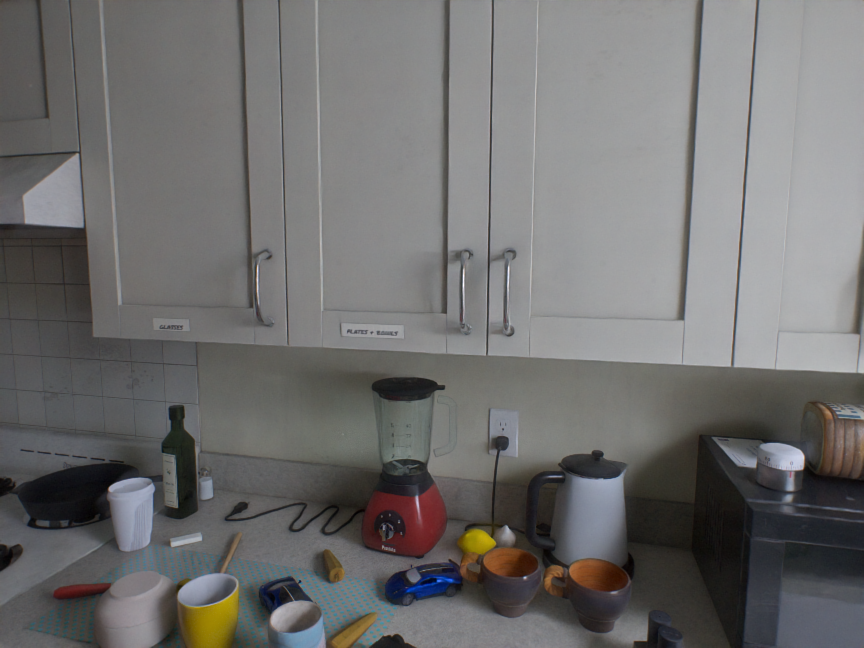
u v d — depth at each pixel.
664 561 1.121
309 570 1.078
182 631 0.810
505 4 0.850
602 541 1.022
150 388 1.502
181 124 1.030
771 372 1.107
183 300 1.073
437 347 0.941
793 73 0.763
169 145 1.041
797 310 0.801
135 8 1.027
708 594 1.009
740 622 0.803
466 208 0.901
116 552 1.145
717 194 0.804
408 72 0.909
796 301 0.800
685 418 1.160
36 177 1.034
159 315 1.082
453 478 1.299
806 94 0.768
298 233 0.984
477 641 0.879
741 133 0.787
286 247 0.993
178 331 1.074
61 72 1.076
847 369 0.786
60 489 1.411
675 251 0.834
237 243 1.027
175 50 1.015
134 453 1.485
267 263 1.007
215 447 1.476
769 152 0.781
